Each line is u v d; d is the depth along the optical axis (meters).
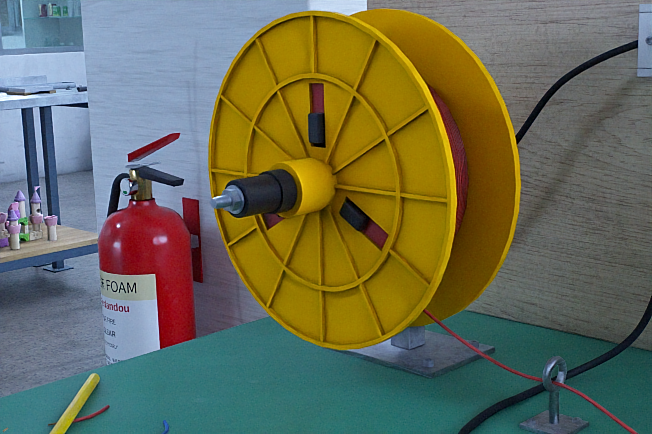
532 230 1.085
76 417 0.885
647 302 1.005
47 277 4.683
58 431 0.823
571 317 1.068
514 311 1.117
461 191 0.897
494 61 1.085
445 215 0.824
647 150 0.980
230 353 1.041
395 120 0.845
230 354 1.038
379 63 0.847
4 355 3.604
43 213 6.247
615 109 0.996
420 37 0.920
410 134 0.836
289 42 0.917
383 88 0.849
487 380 0.945
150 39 1.715
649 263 0.997
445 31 0.900
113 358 1.631
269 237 0.977
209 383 0.958
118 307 1.603
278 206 0.870
